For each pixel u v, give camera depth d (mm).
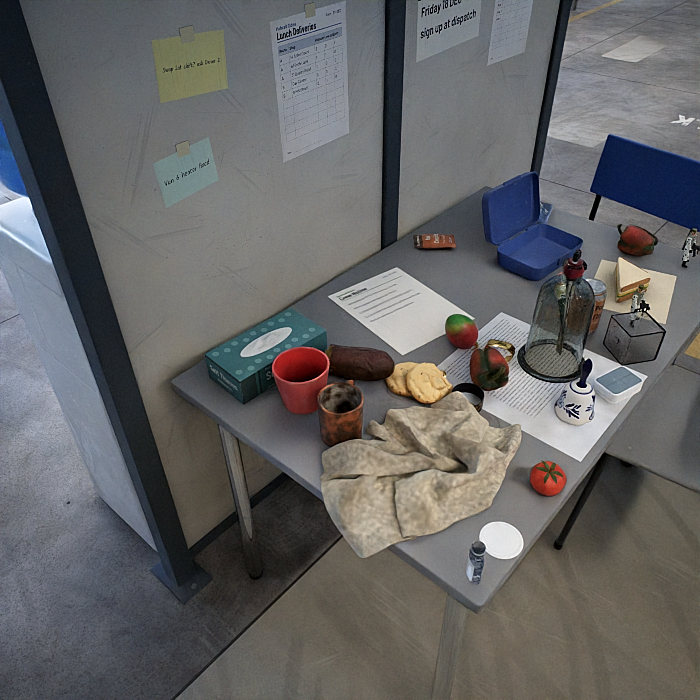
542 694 1519
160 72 1079
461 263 1638
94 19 963
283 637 1634
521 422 1200
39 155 974
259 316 1540
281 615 1680
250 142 1292
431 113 1725
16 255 1313
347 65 1408
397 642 1620
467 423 1135
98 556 1824
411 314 1469
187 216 1251
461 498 1063
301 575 1769
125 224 1153
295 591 1732
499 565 970
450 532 1017
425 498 1033
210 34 1120
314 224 1551
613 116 4481
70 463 2094
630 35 6162
